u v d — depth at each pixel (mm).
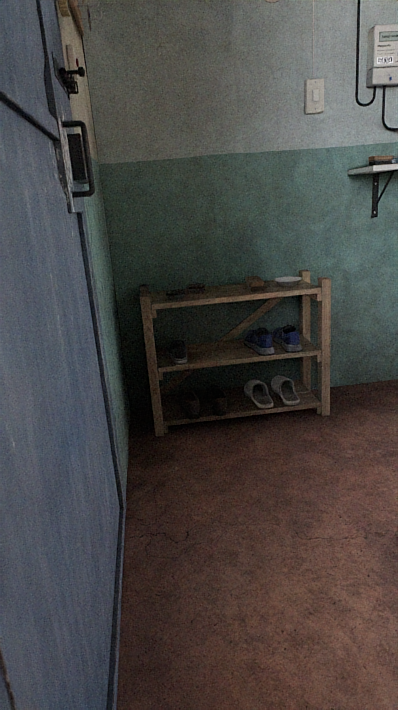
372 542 1153
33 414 497
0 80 492
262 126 1743
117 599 986
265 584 1054
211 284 1895
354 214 1880
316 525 1227
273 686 833
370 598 995
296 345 1726
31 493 460
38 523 472
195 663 886
